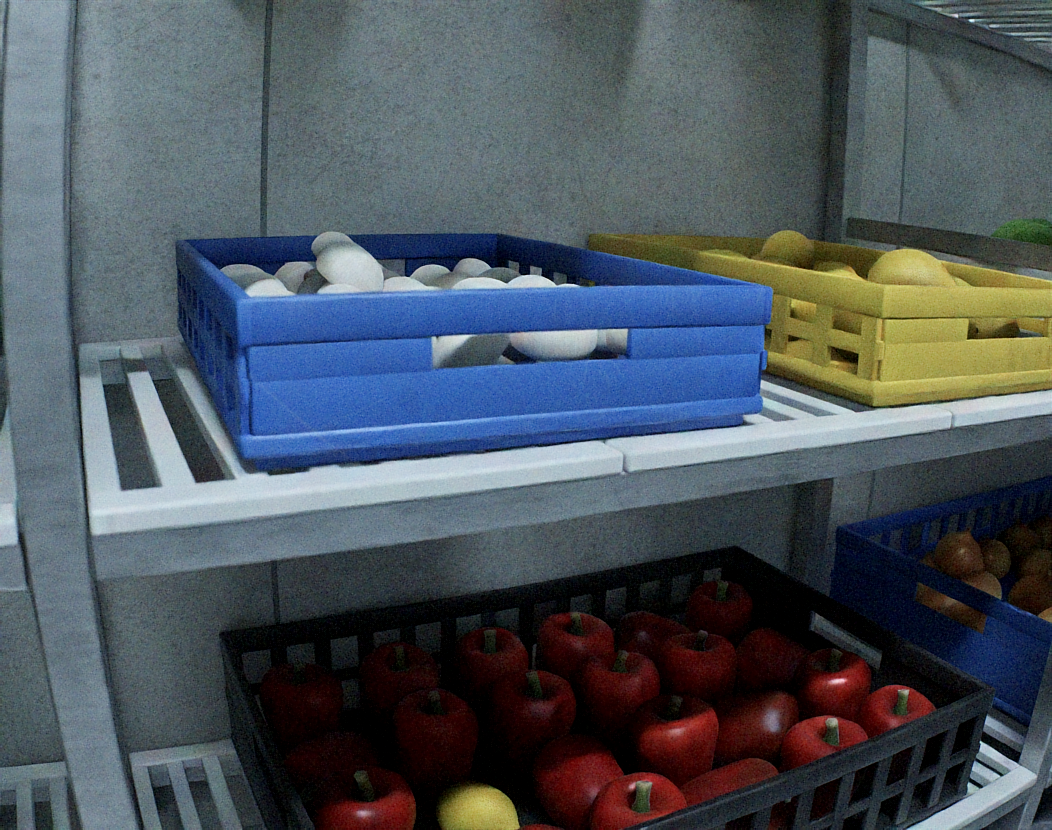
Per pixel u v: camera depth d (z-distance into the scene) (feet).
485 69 2.902
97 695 1.336
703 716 2.629
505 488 1.577
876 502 4.232
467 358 1.636
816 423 1.919
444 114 2.880
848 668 2.912
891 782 2.692
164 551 1.338
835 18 3.399
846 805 2.375
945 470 4.430
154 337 2.635
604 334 1.962
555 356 1.831
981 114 4.008
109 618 2.753
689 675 2.981
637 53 3.132
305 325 1.428
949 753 2.569
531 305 1.584
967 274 2.857
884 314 1.988
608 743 2.897
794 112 3.497
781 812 2.356
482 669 2.936
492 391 1.593
